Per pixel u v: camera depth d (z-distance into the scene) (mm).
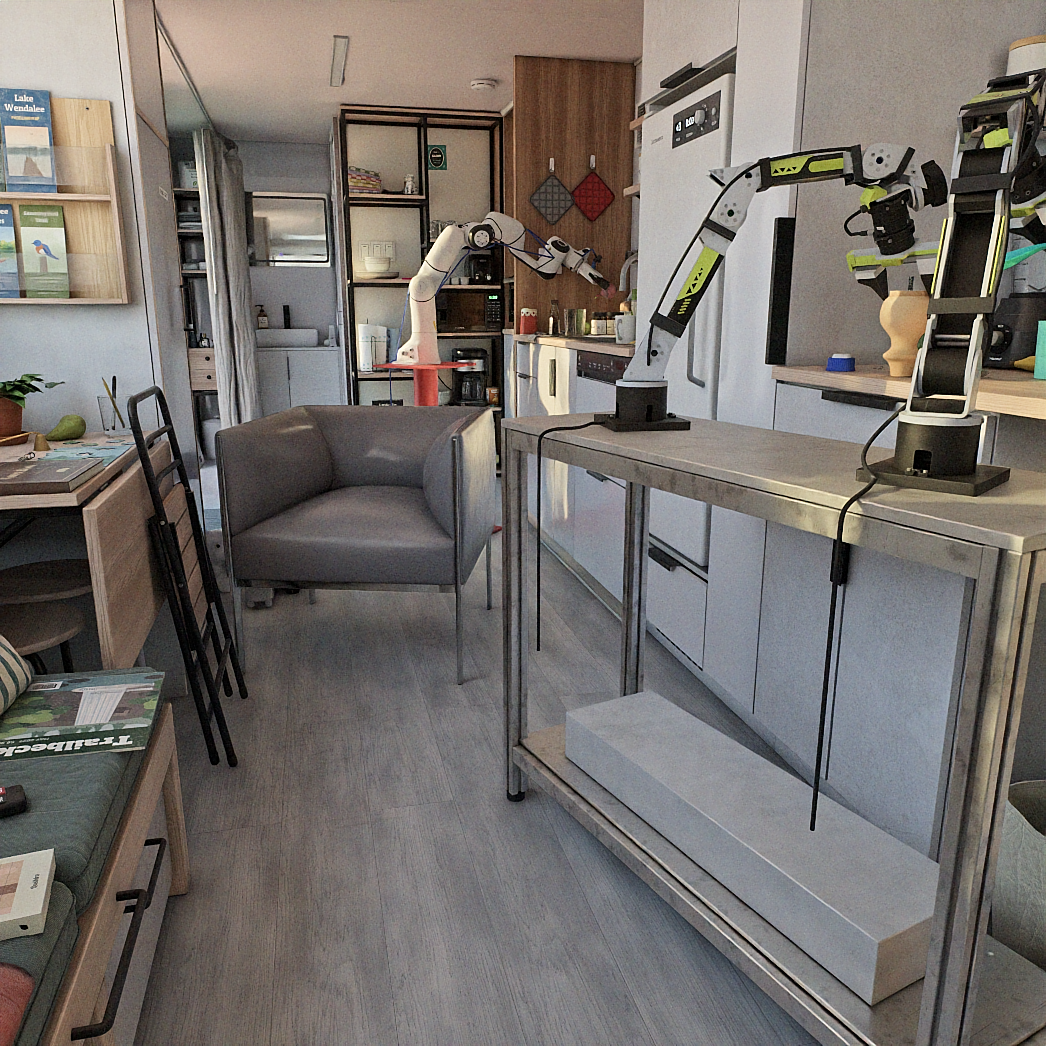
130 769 1231
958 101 1818
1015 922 1383
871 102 1774
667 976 1401
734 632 2139
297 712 2318
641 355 1541
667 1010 1333
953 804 923
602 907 1562
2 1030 719
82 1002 923
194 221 5816
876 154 1413
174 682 2402
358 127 5139
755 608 2027
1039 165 1265
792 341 1862
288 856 1709
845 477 1112
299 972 1410
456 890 1608
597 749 1675
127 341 2166
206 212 5360
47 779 1126
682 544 2396
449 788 1950
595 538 3179
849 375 1598
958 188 1077
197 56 3920
